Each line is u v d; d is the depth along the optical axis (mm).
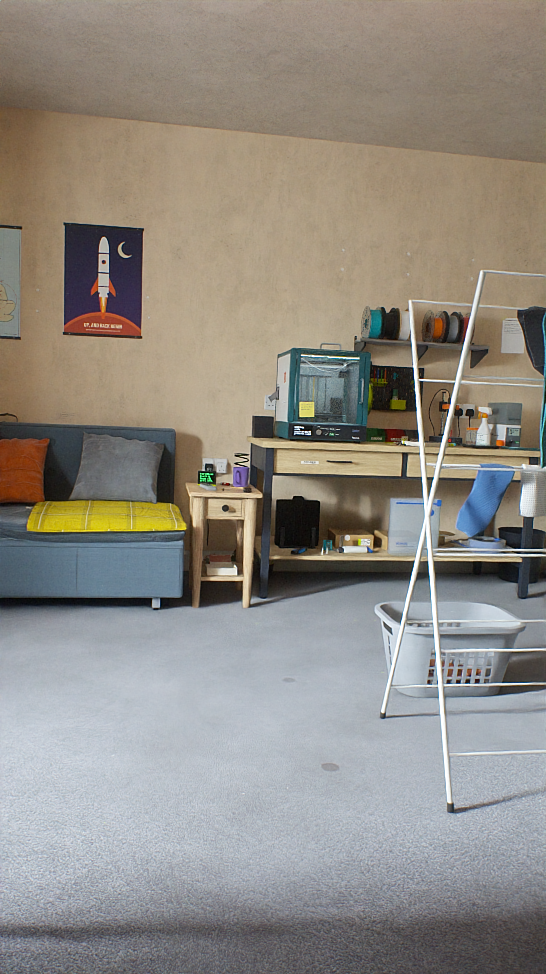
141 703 2318
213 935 1311
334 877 1490
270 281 4142
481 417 4430
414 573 2032
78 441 3871
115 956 1251
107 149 3929
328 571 4366
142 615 3291
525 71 3198
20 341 3965
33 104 3784
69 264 3958
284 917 1366
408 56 3110
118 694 2382
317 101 3598
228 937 1308
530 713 2373
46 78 3473
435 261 4281
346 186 4152
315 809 1742
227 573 3505
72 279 3969
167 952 1265
